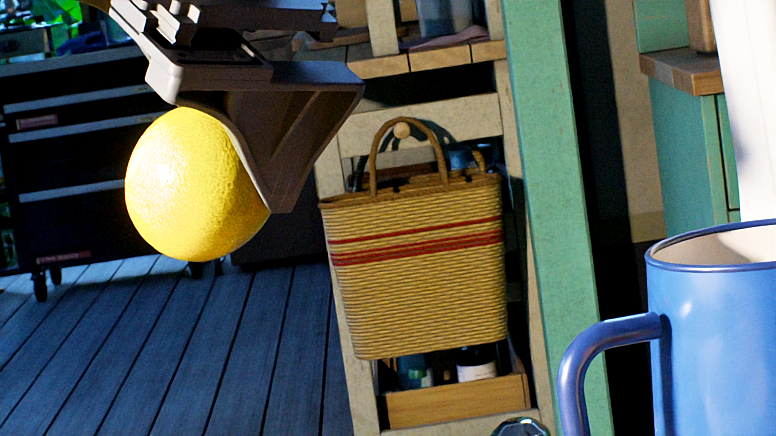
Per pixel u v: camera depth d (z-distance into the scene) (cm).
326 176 302.3
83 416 476.5
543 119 284.4
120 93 647.0
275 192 82.3
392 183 342.3
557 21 282.3
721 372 71.3
